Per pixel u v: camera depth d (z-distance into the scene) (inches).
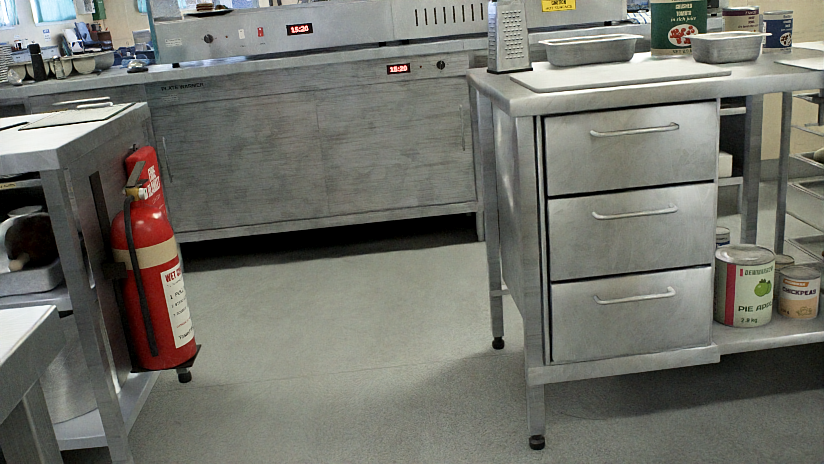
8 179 128.28
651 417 77.56
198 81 122.56
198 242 149.44
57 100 121.82
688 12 78.73
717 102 64.46
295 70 123.08
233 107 124.46
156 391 92.67
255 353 100.58
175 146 125.77
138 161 72.42
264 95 124.32
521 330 100.03
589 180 65.11
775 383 81.29
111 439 69.06
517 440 76.01
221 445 79.88
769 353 87.70
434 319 105.90
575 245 66.86
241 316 113.07
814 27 147.28
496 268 92.00
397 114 127.47
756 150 89.59
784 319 75.40
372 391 88.19
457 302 110.87
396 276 123.26
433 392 86.71
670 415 77.55
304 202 130.21
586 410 80.07
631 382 84.65
